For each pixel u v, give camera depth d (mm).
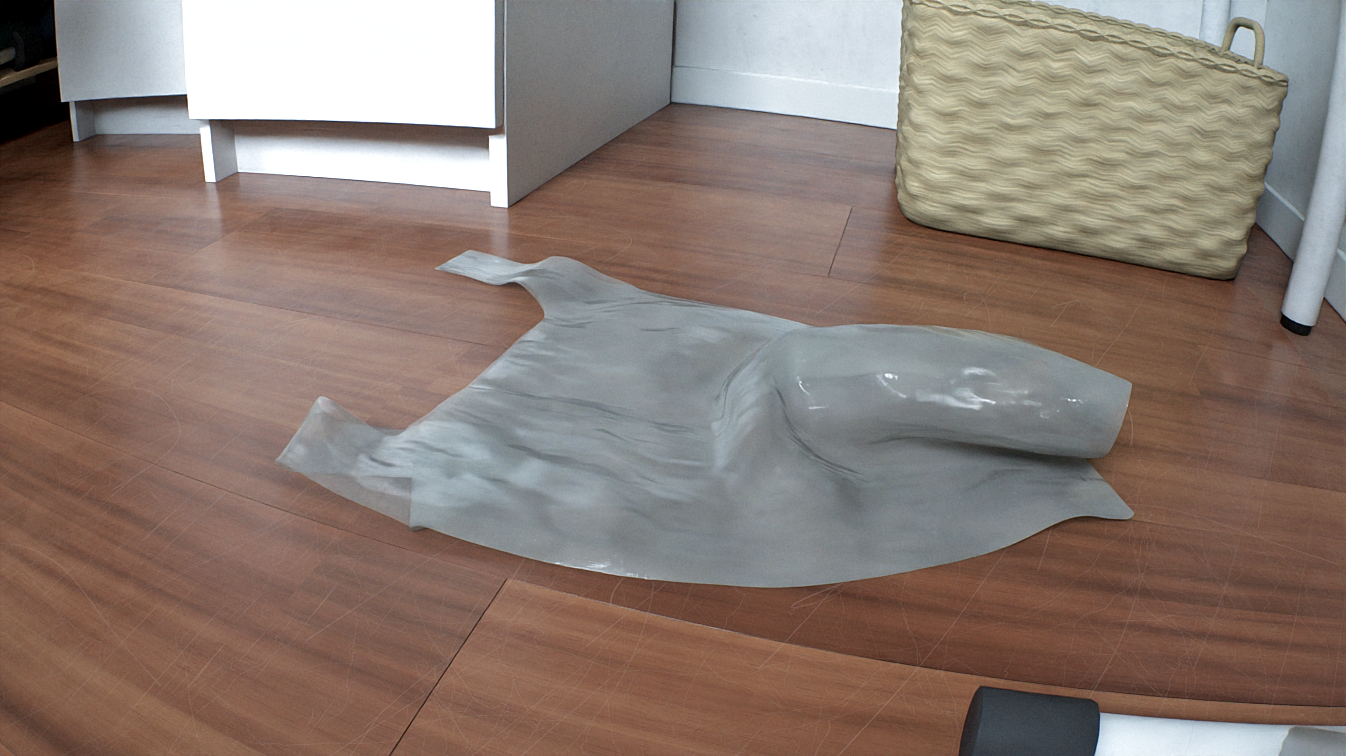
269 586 350
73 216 793
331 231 738
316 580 357
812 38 1157
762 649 341
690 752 294
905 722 307
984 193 763
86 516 373
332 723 289
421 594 357
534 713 305
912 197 799
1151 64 662
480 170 832
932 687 323
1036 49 683
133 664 295
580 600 362
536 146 832
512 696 312
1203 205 712
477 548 387
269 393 493
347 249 700
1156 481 450
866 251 739
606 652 336
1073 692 316
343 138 857
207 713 282
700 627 351
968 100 724
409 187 852
